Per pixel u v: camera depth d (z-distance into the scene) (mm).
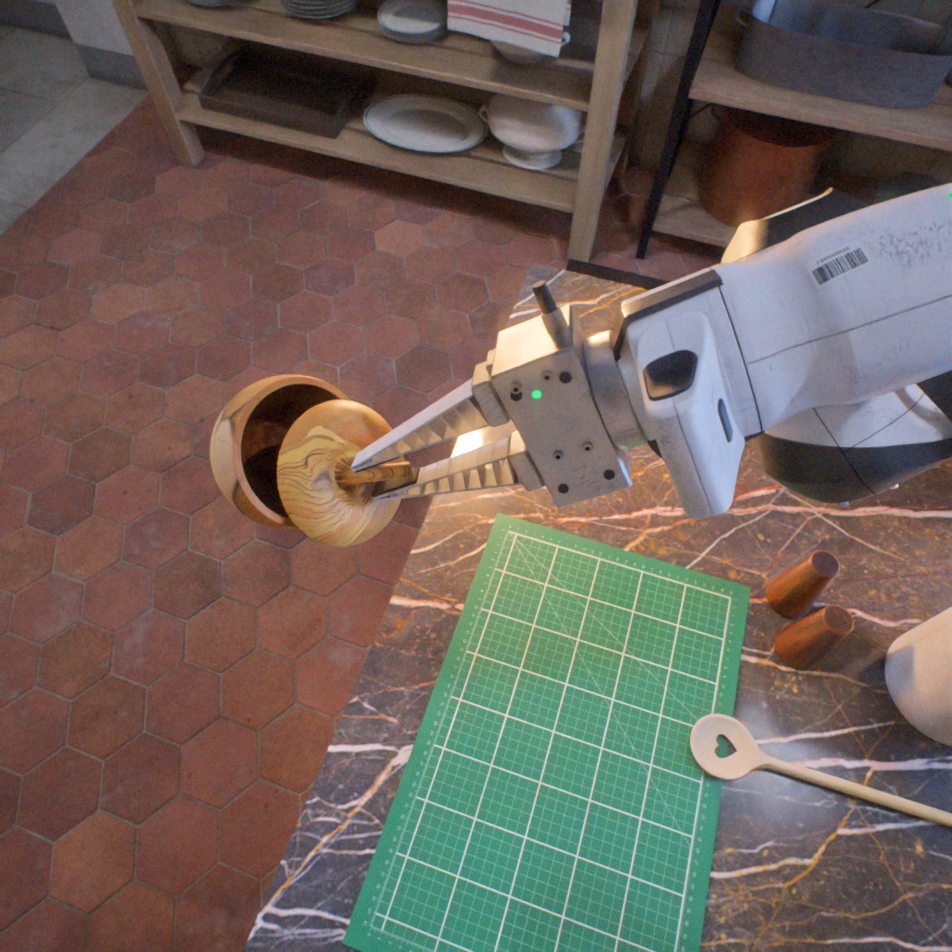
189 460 1833
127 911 1316
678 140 2324
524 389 344
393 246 2257
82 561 1683
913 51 1733
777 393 315
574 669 716
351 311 2109
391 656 724
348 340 2051
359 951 594
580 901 611
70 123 2585
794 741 684
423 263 2218
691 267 2218
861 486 396
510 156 2166
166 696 1521
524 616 745
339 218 2325
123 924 1306
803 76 1715
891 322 289
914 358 298
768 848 636
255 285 2162
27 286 2154
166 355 2015
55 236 2270
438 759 671
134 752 1461
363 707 697
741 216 2065
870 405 380
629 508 816
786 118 1902
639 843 635
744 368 309
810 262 302
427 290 2156
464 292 2154
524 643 730
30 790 1423
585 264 1029
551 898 612
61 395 1939
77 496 1774
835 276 294
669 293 326
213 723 1496
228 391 1950
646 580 767
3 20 2926
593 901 612
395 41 1927
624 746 678
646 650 727
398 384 1971
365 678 712
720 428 301
